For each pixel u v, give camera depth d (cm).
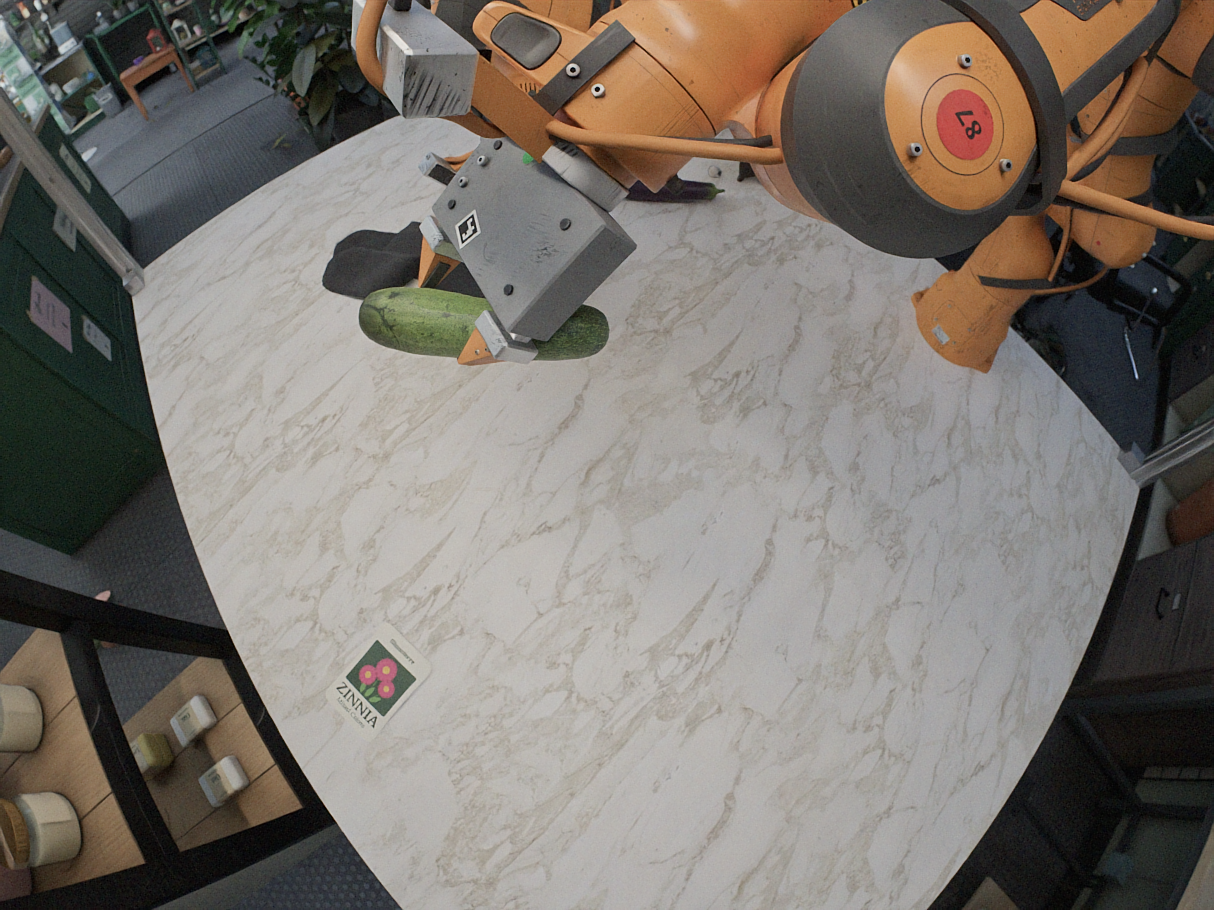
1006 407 65.1
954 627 51.6
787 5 15.2
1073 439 63.5
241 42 168.9
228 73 285.9
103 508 123.5
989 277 54.4
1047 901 85.5
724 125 20.9
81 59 237.8
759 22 15.8
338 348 65.2
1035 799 100.4
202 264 73.9
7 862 18.0
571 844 42.4
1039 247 47.2
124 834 28.8
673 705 48.4
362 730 45.7
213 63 273.9
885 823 42.7
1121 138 26.8
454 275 69.8
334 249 72.9
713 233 76.2
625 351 65.6
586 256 22.6
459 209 26.2
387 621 50.8
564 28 16.9
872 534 56.3
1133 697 74.4
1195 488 119.0
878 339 68.7
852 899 39.2
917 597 53.1
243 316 68.1
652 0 16.3
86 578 118.4
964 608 52.5
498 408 61.6
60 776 29.7
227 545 53.2
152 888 24.4
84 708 33.4
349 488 56.8
